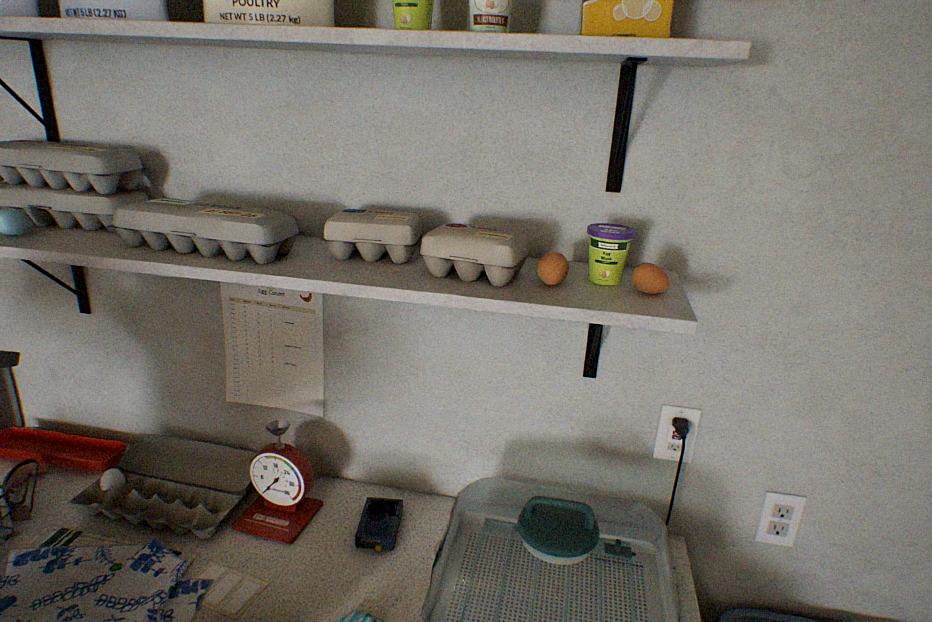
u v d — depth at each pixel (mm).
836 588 1161
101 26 821
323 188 1094
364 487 1275
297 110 1055
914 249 937
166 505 1156
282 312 1196
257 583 1020
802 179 935
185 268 923
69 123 1150
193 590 999
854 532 1115
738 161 945
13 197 1077
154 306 1253
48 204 1069
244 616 960
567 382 1127
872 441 1051
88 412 1387
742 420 1085
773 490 1118
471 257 878
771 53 888
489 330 1123
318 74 1027
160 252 983
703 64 846
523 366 1134
